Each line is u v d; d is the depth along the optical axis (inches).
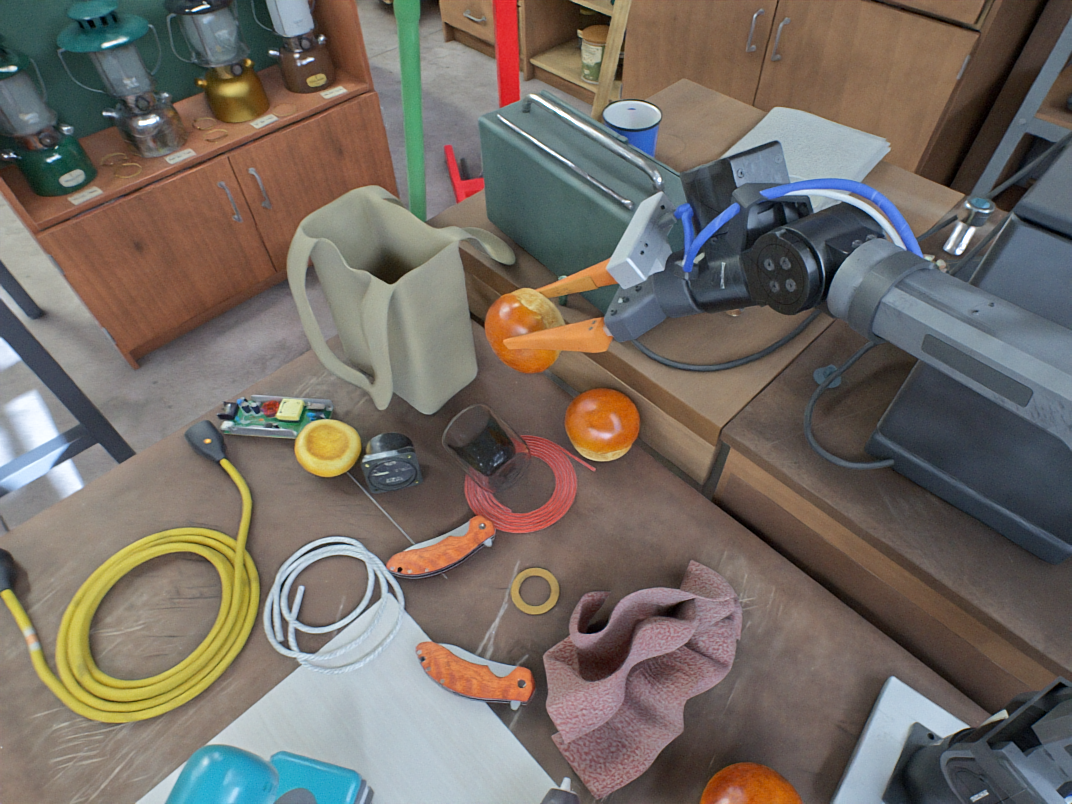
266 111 75.38
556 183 29.83
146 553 28.60
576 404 31.17
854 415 28.52
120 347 74.64
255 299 85.82
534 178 31.07
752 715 24.76
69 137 64.90
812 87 83.11
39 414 74.45
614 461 31.91
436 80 122.34
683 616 25.73
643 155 30.50
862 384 29.60
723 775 21.85
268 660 26.28
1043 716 18.57
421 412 33.96
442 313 29.97
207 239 74.81
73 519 30.38
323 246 29.31
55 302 86.03
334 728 24.62
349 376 33.52
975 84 75.70
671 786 23.35
